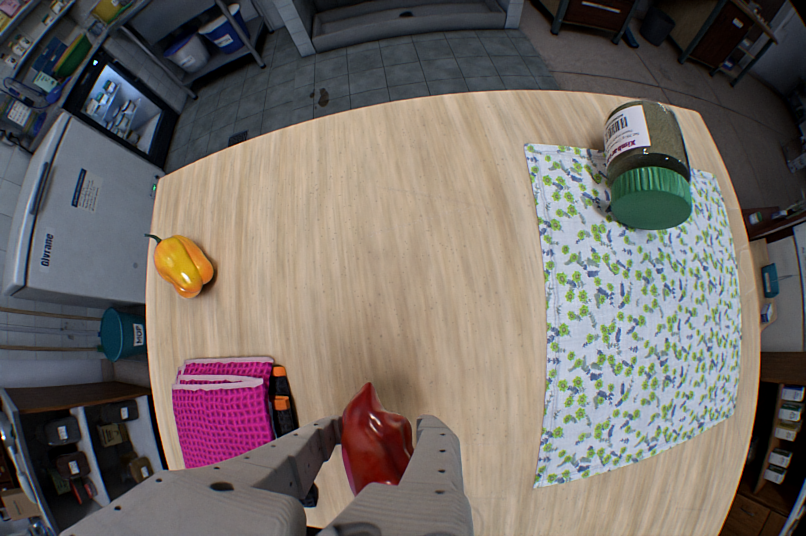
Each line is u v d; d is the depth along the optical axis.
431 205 0.203
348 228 0.210
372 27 1.230
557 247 0.181
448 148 0.209
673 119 0.112
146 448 1.013
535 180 0.192
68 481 0.522
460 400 0.176
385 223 0.206
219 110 1.434
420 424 0.083
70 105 0.644
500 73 1.161
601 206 0.179
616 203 0.150
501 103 0.209
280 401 0.180
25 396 0.471
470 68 1.191
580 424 0.154
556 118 0.199
